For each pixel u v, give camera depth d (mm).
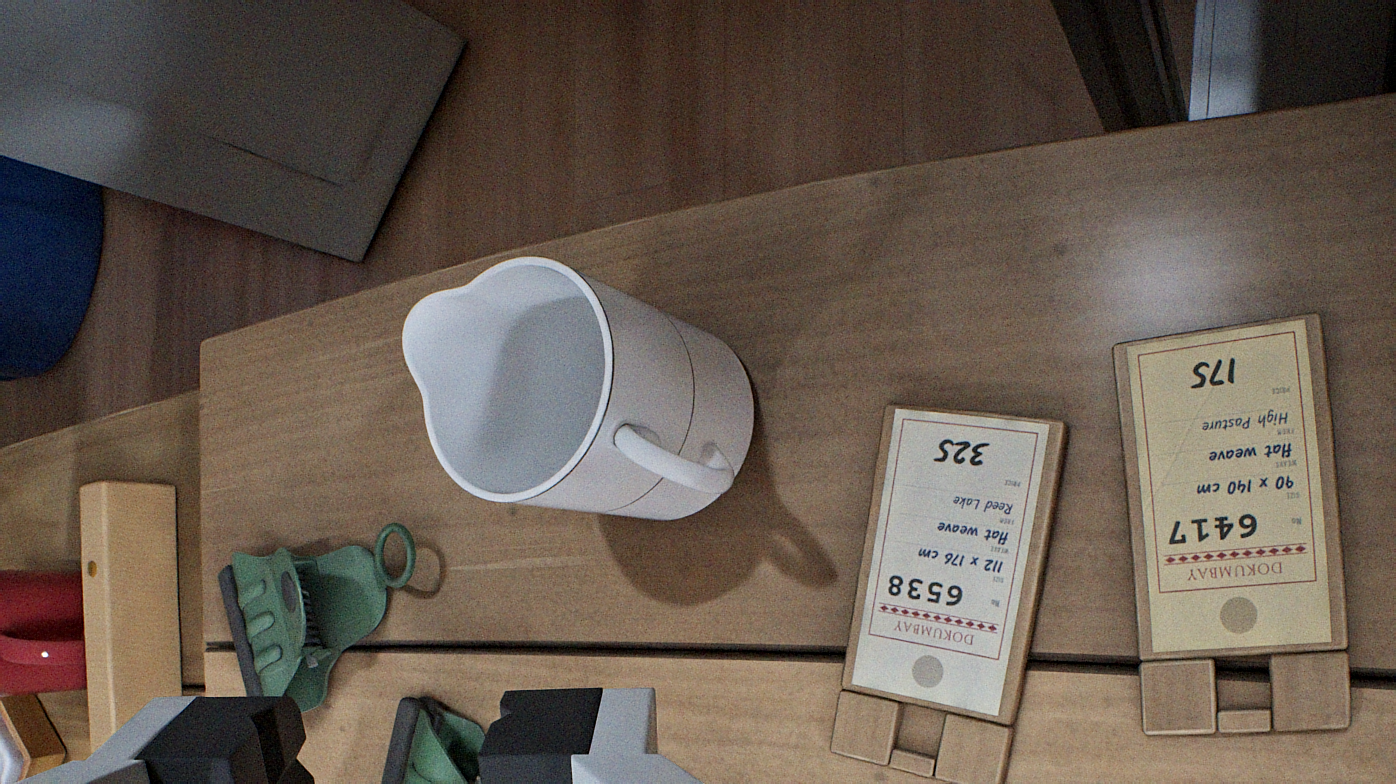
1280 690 272
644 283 366
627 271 369
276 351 473
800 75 1175
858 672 337
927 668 325
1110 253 284
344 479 458
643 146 1300
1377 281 249
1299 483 262
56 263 1904
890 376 324
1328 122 248
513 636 418
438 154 1481
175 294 1858
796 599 352
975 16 1058
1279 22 790
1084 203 285
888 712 334
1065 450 300
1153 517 284
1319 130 249
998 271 302
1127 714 301
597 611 395
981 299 306
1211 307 272
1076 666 309
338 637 459
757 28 1193
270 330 474
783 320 340
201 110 1183
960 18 1067
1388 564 258
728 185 1247
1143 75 483
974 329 308
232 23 1131
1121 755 304
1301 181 254
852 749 342
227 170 1270
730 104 1228
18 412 2232
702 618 372
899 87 1117
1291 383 259
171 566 592
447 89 1457
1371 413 255
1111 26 452
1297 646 268
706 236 350
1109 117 536
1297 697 270
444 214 1488
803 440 343
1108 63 480
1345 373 257
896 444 320
